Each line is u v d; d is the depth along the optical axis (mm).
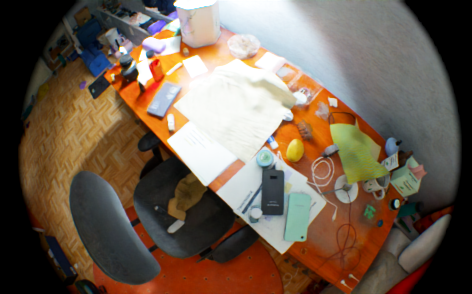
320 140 727
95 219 502
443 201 644
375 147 721
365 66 661
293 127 743
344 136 673
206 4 668
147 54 660
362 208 635
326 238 600
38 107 1672
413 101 566
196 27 772
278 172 630
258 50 886
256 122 737
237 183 633
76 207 470
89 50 1633
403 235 804
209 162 683
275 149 710
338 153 685
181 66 842
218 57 863
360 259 564
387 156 711
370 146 720
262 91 770
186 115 749
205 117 742
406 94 578
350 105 889
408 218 881
